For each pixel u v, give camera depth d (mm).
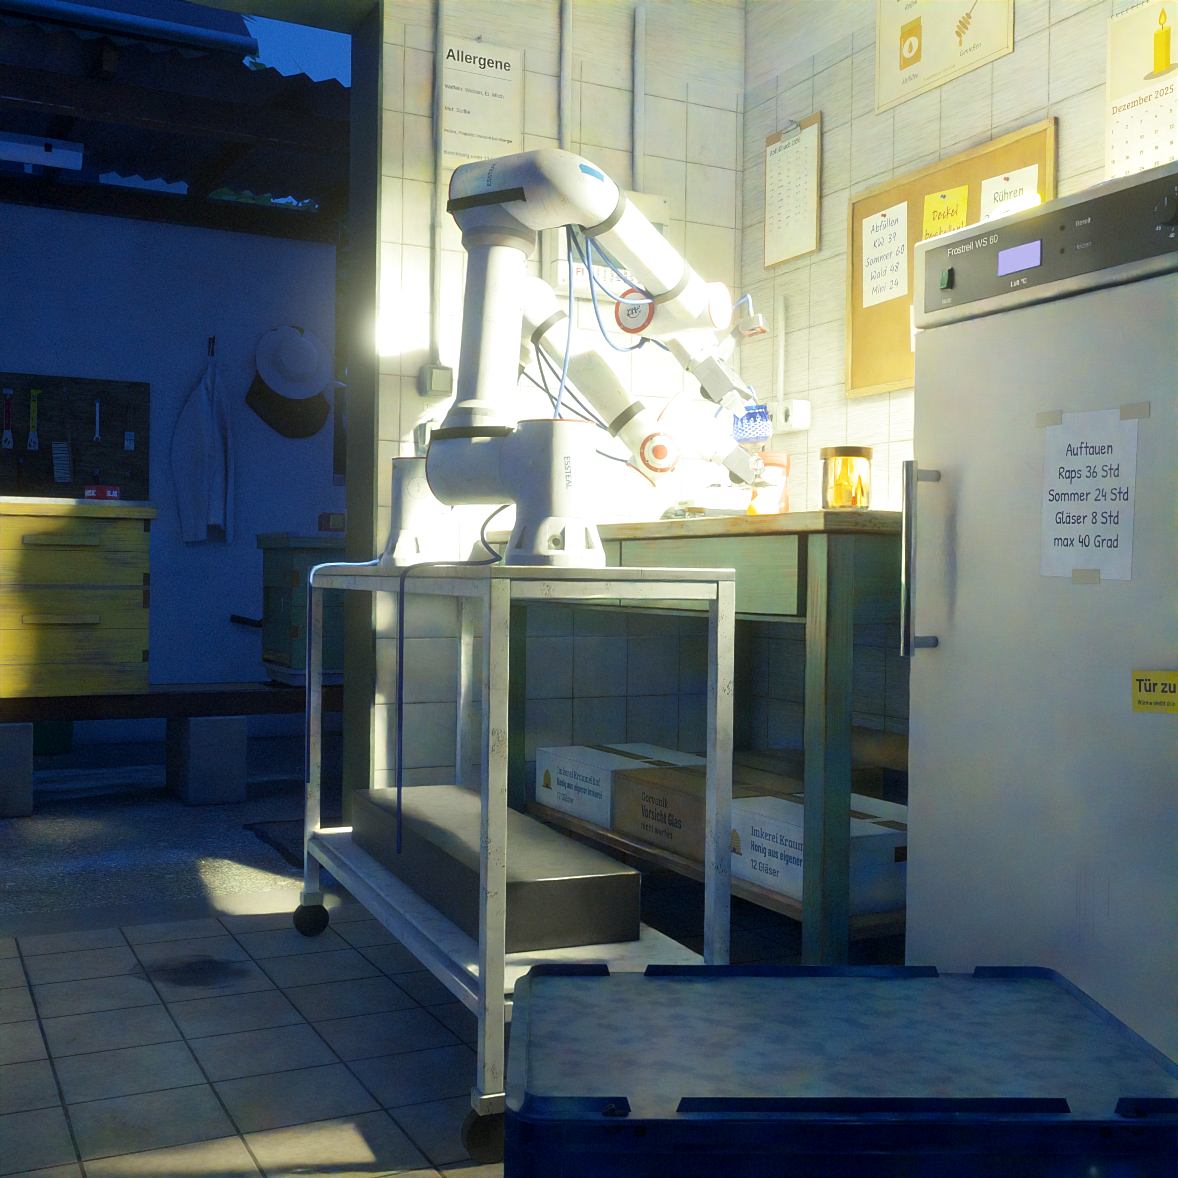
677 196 3401
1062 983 1432
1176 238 1582
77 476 5718
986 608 1861
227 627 6022
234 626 6036
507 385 2031
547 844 2145
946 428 1935
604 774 2822
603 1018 1313
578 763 2933
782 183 3308
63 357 5700
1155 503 1610
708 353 2404
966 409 1899
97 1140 1767
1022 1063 1206
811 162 3202
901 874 2155
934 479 1942
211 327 5974
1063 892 1733
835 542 2013
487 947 1703
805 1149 1080
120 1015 2263
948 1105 1092
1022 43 2612
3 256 5590
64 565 4101
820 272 3186
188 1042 2138
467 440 1999
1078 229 1715
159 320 5873
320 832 2741
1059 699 1741
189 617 5947
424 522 2578
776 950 2711
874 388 2979
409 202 3084
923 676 1975
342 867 2496
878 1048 1239
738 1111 1087
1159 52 2295
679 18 3397
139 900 3051
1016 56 2626
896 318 2922
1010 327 1825
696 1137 1088
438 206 3089
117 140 5119
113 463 5782
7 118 4886
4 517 4024
